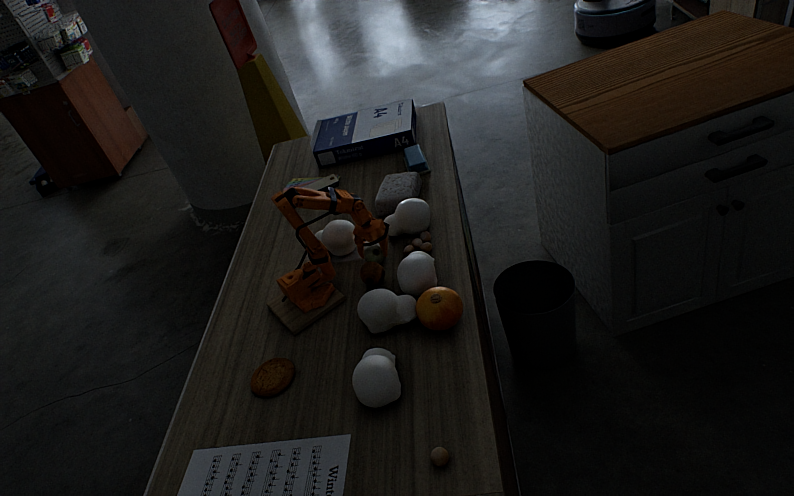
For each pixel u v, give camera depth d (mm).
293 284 1176
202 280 3086
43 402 2669
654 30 3901
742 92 1611
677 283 1946
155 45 2813
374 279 1195
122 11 2715
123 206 4111
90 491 2183
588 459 1736
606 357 1996
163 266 3313
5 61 3879
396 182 1436
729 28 1929
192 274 3160
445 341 1046
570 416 1861
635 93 1772
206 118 3060
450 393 955
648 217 1750
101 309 3143
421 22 5464
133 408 2468
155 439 2294
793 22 2719
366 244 1232
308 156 1816
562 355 1982
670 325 2025
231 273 1420
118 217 3992
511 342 2020
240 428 1026
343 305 1205
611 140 1609
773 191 1785
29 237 4151
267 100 2385
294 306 1228
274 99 2393
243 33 2329
